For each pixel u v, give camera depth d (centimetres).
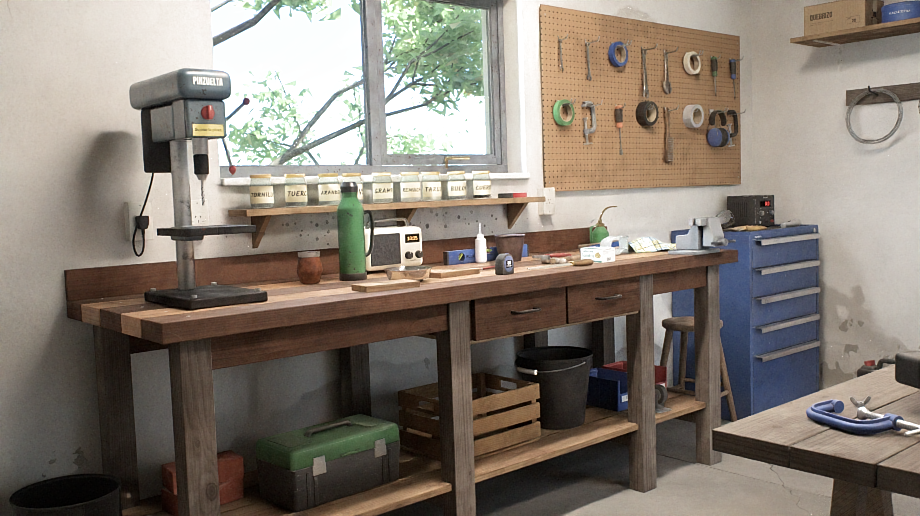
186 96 225.0
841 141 450.3
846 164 449.3
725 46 463.8
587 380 326.2
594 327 397.7
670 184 436.5
